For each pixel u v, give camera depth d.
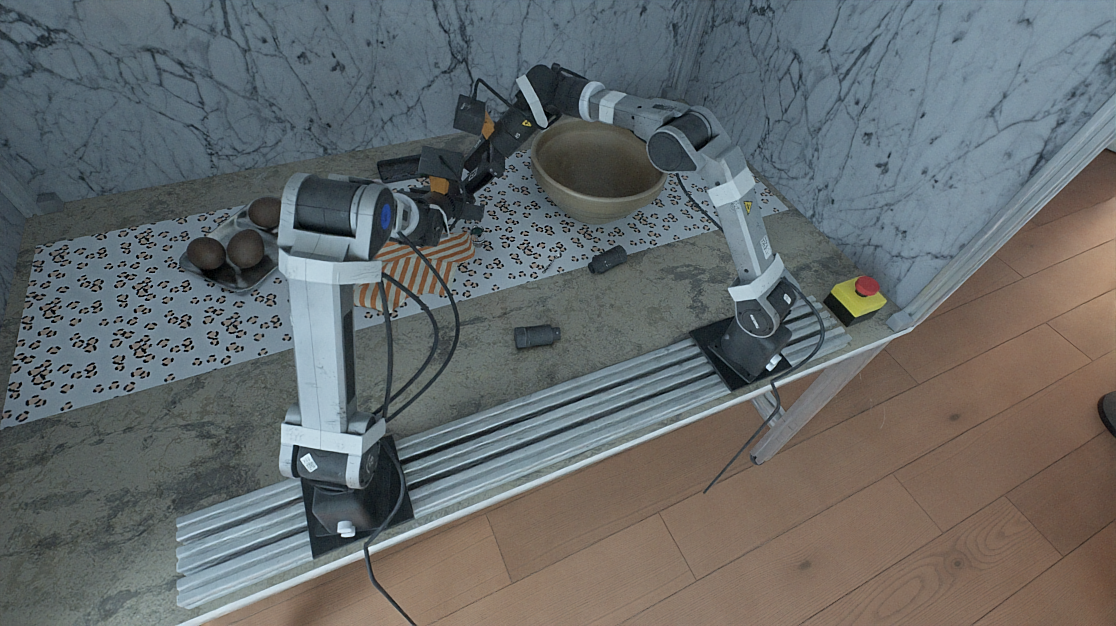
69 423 0.769
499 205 1.136
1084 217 2.453
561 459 0.786
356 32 1.031
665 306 0.996
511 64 1.215
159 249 0.987
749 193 0.727
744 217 0.722
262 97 1.049
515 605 1.287
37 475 0.721
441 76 1.168
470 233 1.024
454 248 1.043
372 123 1.185
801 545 1.428
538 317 0.956
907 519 1.496
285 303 0.932
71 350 0.842
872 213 1.038
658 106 0.735
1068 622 1.359
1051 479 1.607
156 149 1.041
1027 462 1.637
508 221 1.107
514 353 0.904
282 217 0.508
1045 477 1.610
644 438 0.838
